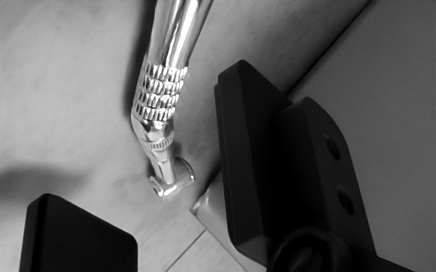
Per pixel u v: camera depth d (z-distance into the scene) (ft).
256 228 0.281
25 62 0.388
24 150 0.439
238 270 0.959
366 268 0.260
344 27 0.691
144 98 0.466
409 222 0.572
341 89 0.651
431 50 0.628
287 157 0.329
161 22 0.422
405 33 0.647
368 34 0.664
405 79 0.628
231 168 0.314
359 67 0.653
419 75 0.623
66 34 0.399
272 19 0.572
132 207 0.603
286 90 0.684
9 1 0.347
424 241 0.559
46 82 0.413
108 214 0.578
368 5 0.683
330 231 0.284
